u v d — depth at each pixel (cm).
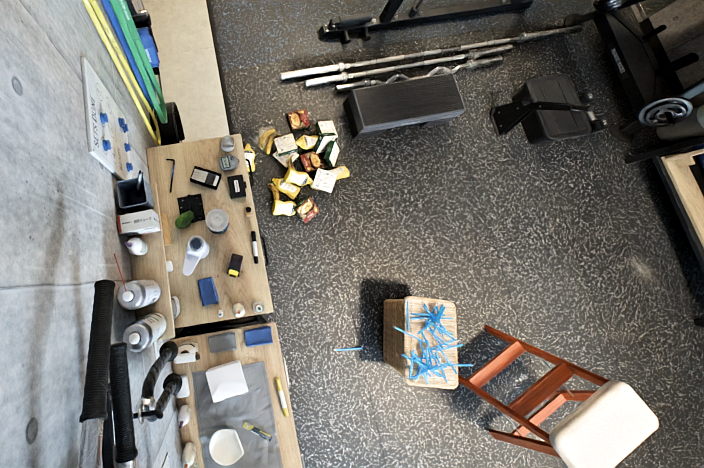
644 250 221.5
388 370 208.8
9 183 46.7
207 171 146.0
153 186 102.8
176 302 128.8
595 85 246.2
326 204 231.3
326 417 204.0
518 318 214.0
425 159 236.5
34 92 58.0
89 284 67.7
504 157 236.0
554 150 236.5
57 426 48.7
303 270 222.0
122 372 57.9
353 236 226.1
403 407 204.5
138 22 139.7
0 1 51.9
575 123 222.9
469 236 225.0
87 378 48.8
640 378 205.9
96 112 86.3
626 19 257.0
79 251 65.6
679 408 202.3
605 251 221.8
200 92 249.5
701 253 204.1
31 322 46.6
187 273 123.2
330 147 226.4
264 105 246.7
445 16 255.2
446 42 255.2
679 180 211.7
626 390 146.7
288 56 254.6
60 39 73.3
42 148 57.6
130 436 56.1
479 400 204.7
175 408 126.6
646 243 222.5
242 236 142.2
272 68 252.8
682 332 210.9
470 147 237.8
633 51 230.8
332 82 245.9
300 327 214.8
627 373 206.6
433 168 235.0
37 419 44.5
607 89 245.4
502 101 244.6
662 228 224.3
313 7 263.1
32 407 43.9
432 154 237.1
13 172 48.1
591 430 143.5
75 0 87.6
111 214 88.6
